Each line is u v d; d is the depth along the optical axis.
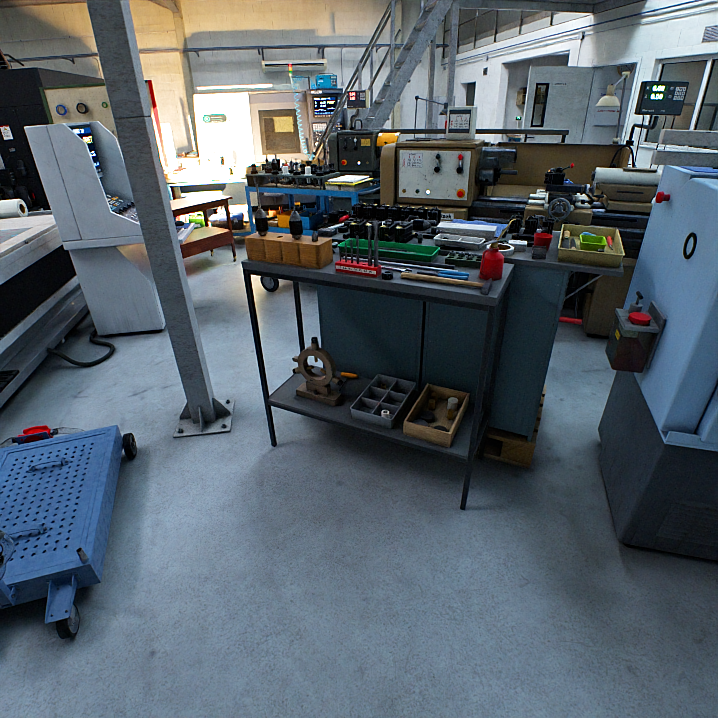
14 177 6.734
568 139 7.171
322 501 1.896
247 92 6.735
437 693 1.245
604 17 6.279
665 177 1.585
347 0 11.640
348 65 12.445
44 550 1.489
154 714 1.206
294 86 7.283
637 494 1.513
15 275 2.779
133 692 1.255
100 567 1.520
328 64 12.355
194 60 11.784
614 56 6.207
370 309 2.023
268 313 3.651
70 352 3.147
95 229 2.881
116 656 1.345
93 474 1.814
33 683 1.269
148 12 11.062
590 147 3.273
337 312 2.115
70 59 11.098
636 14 5.625
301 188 3.525
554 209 2.740
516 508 1.832
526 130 4.445
